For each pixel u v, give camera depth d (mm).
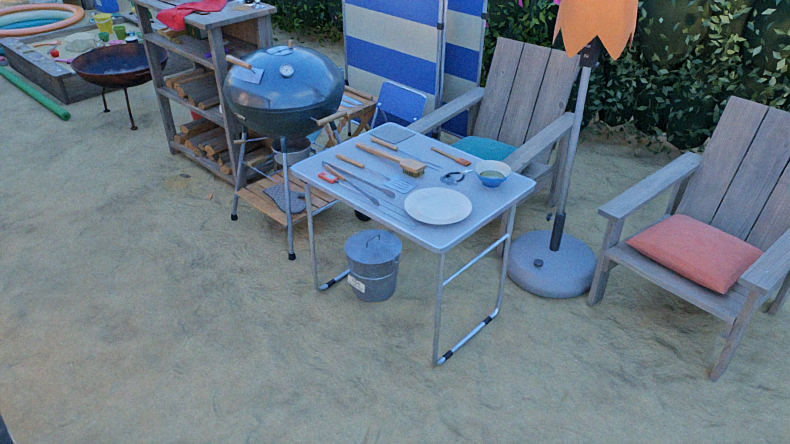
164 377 2337
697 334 2542
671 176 2585
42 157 3823
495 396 2265
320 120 2611
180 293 2746
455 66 3606
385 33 3449
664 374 2361
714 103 3478
